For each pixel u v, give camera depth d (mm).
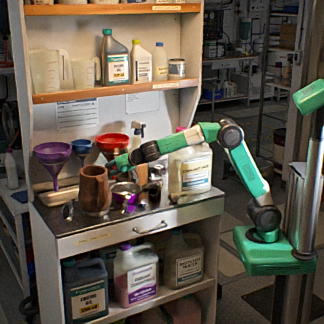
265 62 4439
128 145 2127
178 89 2171
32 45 1777
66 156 1829
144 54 1902
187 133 1721
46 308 2026
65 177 2016
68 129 1953
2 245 3238
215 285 2194
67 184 2029
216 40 7468
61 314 1800
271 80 4568
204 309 2322
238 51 7144
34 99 1684
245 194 4294
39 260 1982
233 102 7815
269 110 7292
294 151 4168
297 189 1821
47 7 1609
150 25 2000
